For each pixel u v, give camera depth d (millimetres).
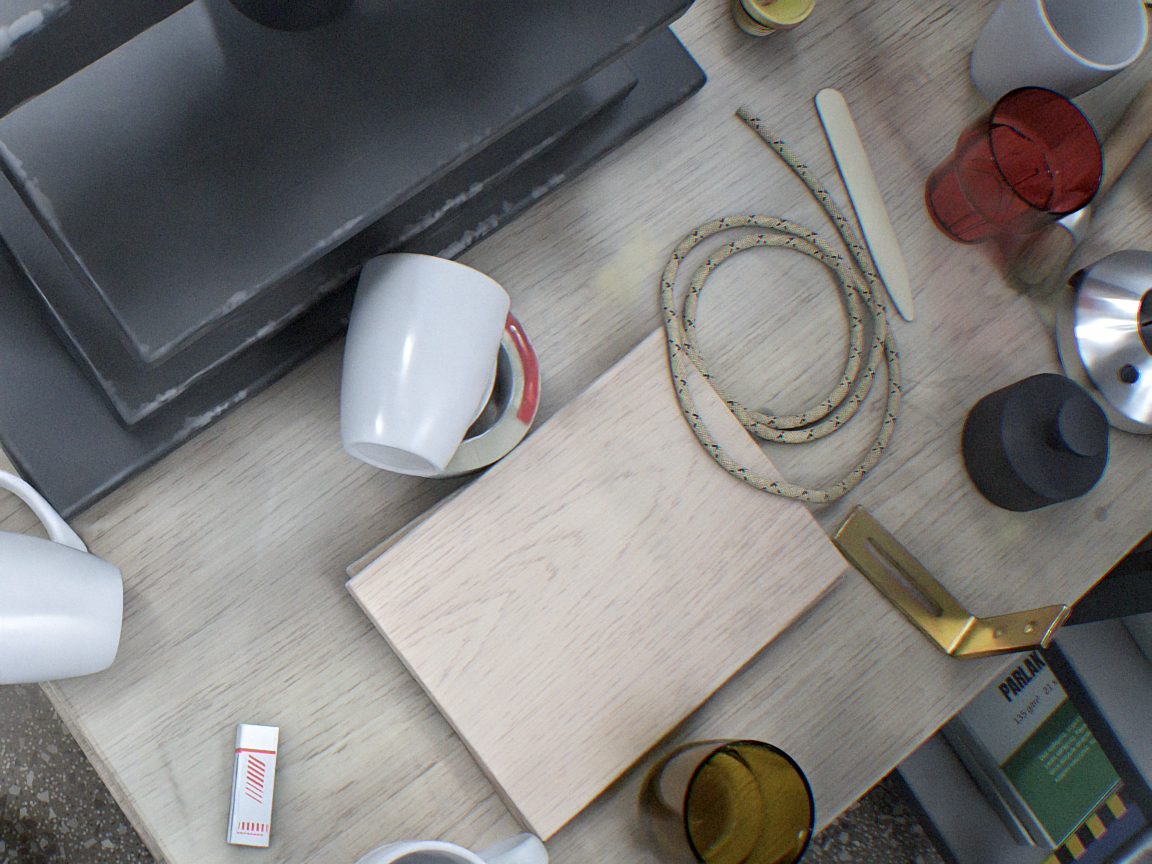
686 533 871
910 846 1726
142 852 1719
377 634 881
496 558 867
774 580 866
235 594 885
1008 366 922
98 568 830
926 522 899
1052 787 1537
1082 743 1548
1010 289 934
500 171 892
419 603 861
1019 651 810
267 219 771
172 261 766
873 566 887
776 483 870
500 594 862
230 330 867
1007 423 862
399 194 776
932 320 928
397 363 810
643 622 860
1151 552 1102
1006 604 888
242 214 772
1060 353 917
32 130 780
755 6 933
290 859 852
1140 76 971
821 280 933
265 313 870
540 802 837
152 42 792
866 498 902
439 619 859
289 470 901
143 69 788
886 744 869
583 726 846
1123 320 884
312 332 897
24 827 1724
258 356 893
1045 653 1253
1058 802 1534
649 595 863
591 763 842
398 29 796
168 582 886
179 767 863
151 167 776
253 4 780
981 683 877
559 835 856
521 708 848
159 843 853
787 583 866
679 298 928
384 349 816
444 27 797
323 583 887
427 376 806
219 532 893
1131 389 883
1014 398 866
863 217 938
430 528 870
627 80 906
